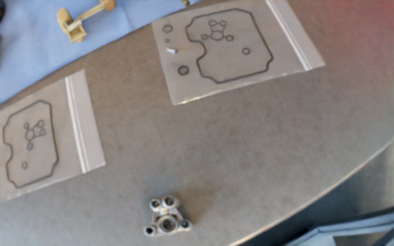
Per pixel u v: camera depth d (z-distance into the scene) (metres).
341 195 1.010
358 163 0.187
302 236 0.839
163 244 0.176
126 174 0.197
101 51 0.245
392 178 1.007
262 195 0.185
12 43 0.264
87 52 0.245
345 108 0.207
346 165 0.188
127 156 0.203
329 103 0.209
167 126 0.211
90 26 0.259
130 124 0.213
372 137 0.195
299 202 0.181
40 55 0.250
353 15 0.247
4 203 0.190
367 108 0.205
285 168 0.192
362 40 0.233
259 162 0.195
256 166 0.194
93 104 0.223
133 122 0.214
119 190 0.193
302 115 0.207
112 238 0.178
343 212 0.980
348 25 0.242
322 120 0.204
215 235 0.176
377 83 0.214
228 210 0.183
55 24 0.267
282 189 0.186
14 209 0.188
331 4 0.254
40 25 0.270
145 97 0.222
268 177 0.190
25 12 0.284
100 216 0.185
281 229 0.982
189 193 0.190
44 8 0.282
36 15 0.279
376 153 0.189
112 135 0.210
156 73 0.230
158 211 0.175
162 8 0.260
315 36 0.237
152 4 0.264
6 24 0.283
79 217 0.185
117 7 0.265
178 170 0.197
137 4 0.266
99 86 0.229
